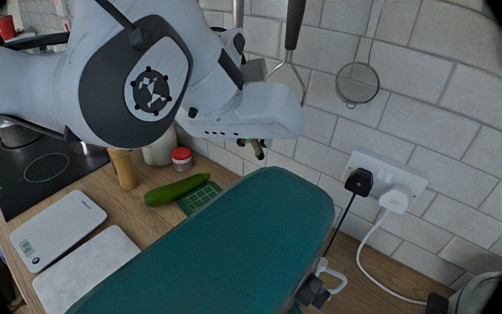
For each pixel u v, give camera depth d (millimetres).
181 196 704
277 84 309
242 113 310
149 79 179
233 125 356
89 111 162
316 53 454
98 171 773
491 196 371
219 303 172
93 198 683
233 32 308
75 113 165
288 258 203
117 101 164
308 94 504
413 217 487
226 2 513
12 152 817
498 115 317
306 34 447
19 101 204
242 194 258
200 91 265
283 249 209
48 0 1071
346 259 570
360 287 515
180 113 368
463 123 356
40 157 804
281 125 316
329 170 563
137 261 194
